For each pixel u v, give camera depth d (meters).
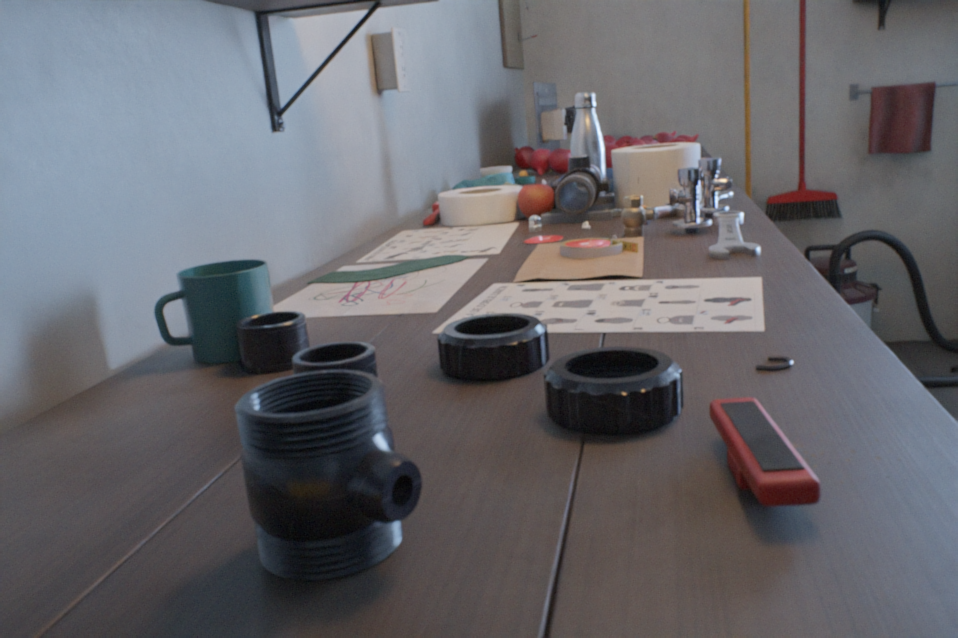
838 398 0.545
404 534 0.421
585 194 1.638
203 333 0.755
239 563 0.408
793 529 0.392
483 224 1.492
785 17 3.150
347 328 0.846
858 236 2.931
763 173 3.304
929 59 3.092
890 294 3.326
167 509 0.474
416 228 1.533
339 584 0.381
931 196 3.207
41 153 0.710
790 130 3.245
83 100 0.765
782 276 0.896
